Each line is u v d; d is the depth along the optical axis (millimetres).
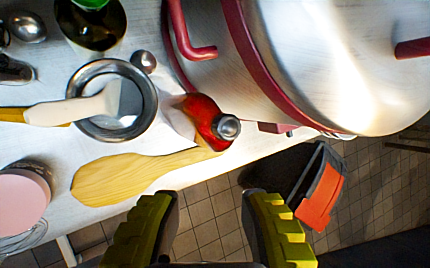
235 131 273
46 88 367
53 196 388
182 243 1433
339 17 181
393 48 209
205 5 248
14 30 316
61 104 253
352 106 218
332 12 178
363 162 2070
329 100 211
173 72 446
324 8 176
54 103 246
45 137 374
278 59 193
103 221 1229
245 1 187
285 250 88
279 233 97
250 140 536
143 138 437
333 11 178
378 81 210
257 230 102
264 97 262
